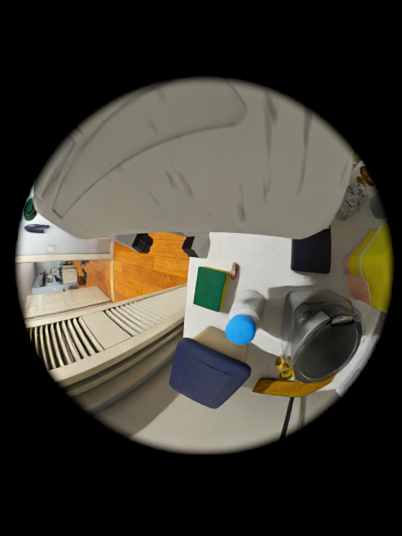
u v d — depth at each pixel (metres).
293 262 0.187
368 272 0.078
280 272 0.213
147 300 0.753
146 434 0.095
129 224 0.056
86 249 1.521
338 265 0.159
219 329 0.260
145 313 0.587
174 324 0.531
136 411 0.168
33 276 1.972
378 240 0.063
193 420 0.182
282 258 0.211
